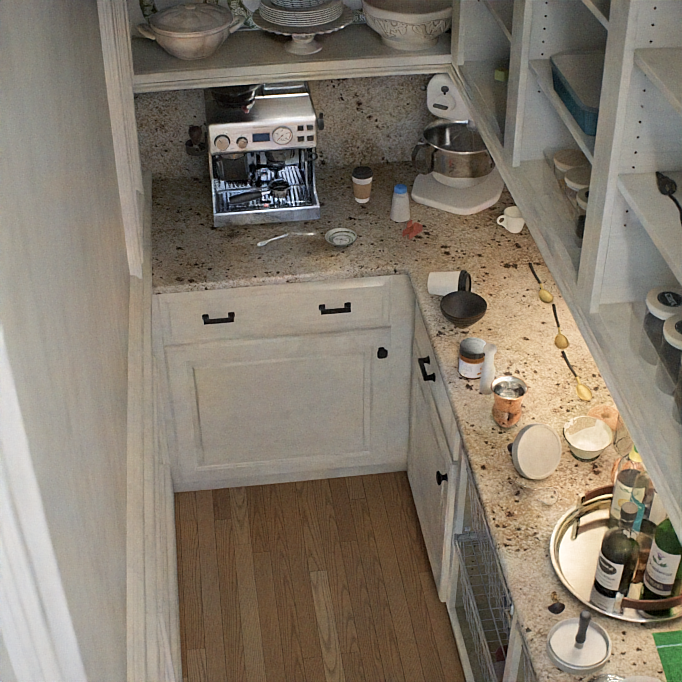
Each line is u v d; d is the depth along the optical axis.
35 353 1.349
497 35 3.250
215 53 3.346
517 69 2.648
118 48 2.780
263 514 3.832
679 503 1.889
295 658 3.354
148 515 2.511
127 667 2.006
